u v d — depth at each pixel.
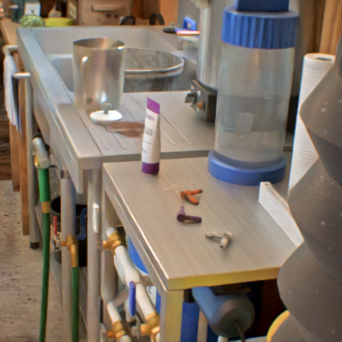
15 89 2.248
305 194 0.086
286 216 1.095
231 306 1.099
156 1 3.373
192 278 0.968
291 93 1.510
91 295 1.519
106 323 1.460
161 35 2.524
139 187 1.240
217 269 0.987
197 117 1.636
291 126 1.551
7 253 2.843
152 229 1.092
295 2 1.426
